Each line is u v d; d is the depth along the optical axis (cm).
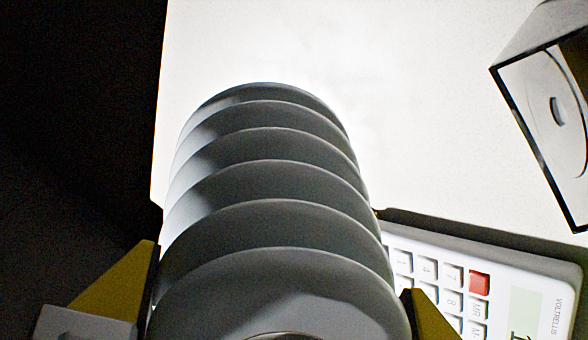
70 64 185.5
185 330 12.4
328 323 12.7
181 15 39.5
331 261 12.5
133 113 179.1
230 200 15.1
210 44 39.4
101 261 202.1
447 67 30.9
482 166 32.8
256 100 18.6
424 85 32.2
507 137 31.0
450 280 35.5
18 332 175.0
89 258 201.5
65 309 11.9
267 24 35.9
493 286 34.1
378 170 37.2
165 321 12.4
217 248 13.7
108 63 173.4
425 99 32.6
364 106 35.2
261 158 16.6
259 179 15.1
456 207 35.3
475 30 28.9
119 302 12.9
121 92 177.1
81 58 180.2
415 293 15.9
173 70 42.8
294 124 18.3
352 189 16.0
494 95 30.2
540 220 32.4
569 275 31.2
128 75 170.9
